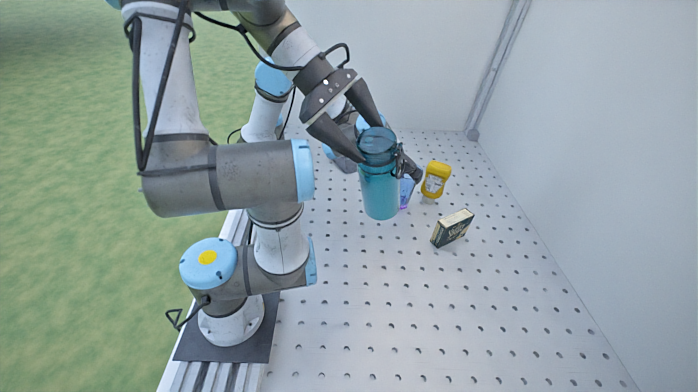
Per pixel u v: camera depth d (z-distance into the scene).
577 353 0.616
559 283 0.741
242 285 0.467
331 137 0.404
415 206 0.931
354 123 0.714
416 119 1.266
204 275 0.439
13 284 1.559
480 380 0.571
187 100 0.296
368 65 1.113
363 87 0.450
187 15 0.293
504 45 1.022
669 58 0.539
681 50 0.521
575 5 0.758
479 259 0.786
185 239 1.827
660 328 0.537
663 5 0.552
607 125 0.656
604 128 0.663
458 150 1.186
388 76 1.141
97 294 1.537
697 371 0.481
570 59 0.767
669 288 0.525
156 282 1.601
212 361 0.536
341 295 0.692
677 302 0.512
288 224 0.360
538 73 0.887
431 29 1.026
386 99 1.206
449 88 1.170
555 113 0.812
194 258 0.461
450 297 0.700
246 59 4.354
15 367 1.274
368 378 0.566
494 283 0.733
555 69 0.818
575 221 0.732
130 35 0.272
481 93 1.150
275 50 0.385
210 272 0.444
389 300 0.688
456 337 0.630
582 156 0.719
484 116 1.196
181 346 0.552
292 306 0.667
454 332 0.638
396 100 1.208
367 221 0.874
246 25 0.377
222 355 0.544
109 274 1.626
